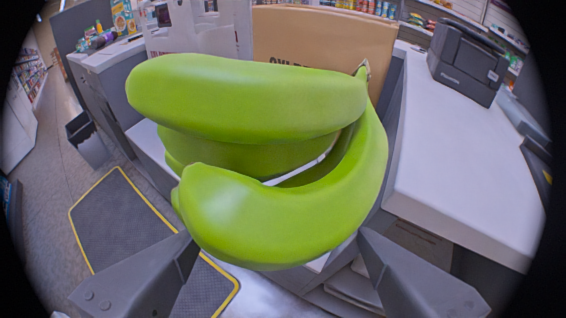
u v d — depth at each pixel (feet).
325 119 0.296
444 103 0.751
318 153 0.440
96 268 2.252
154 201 3.423
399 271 0.192
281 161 0.417
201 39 1.377
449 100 0.787
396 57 1.603
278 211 0.244
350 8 6.891
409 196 0.400
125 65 1.698
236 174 0.265
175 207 0.368
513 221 0.291
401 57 1.570
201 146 0.398
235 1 1.550
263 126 0.270
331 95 0.287
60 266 2.024
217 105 0.251
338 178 0.315
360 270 1.281
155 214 3.198
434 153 0.495
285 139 0.305
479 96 0.800
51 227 2.544
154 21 3.986
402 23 5.993
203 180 0.254
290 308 2.262
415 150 0.502
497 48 0.593
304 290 1.696
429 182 0.419
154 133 2.000
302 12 1.013
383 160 0.350
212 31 1.471
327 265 0.943
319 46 1.094
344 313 1.865
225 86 0.245
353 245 0.667
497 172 0.432
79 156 4.245
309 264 1.110
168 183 1.995
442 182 0.417
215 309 2.185
